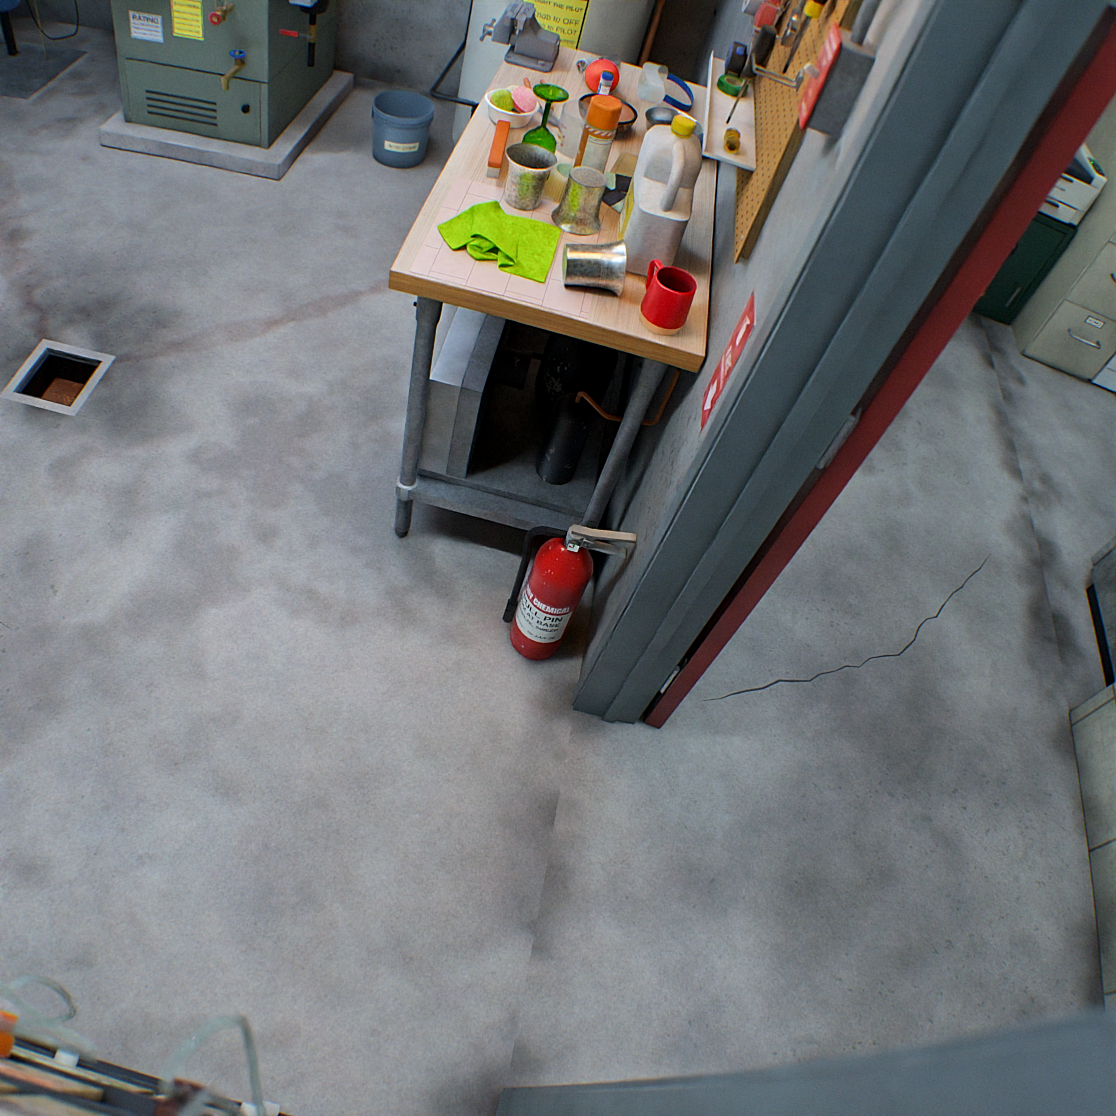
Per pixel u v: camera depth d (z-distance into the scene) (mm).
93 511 2108
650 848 1931
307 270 2789
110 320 2489
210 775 1809
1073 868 2112
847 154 947
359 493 2319
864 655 2371
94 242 2675
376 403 2514
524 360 2094
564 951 1760
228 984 1575
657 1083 779
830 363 1128
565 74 2124
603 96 1593
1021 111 807
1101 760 2210
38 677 1833
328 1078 1517
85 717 1810
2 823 1635
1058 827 2178
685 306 1512
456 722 2010
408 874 1786
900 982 1851
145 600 2005
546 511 2136
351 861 1775
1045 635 2574
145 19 2627
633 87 2161
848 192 934
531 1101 1278
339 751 1908
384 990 1639
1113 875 2024
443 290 1532
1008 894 2033
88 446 2215
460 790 1918
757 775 2092
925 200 910
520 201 1680
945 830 2106
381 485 2350
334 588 2140
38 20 3165
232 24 2623
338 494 2303
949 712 2322
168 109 2916
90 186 2842
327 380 2526
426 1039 1601
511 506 2122
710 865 1935
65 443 2204
